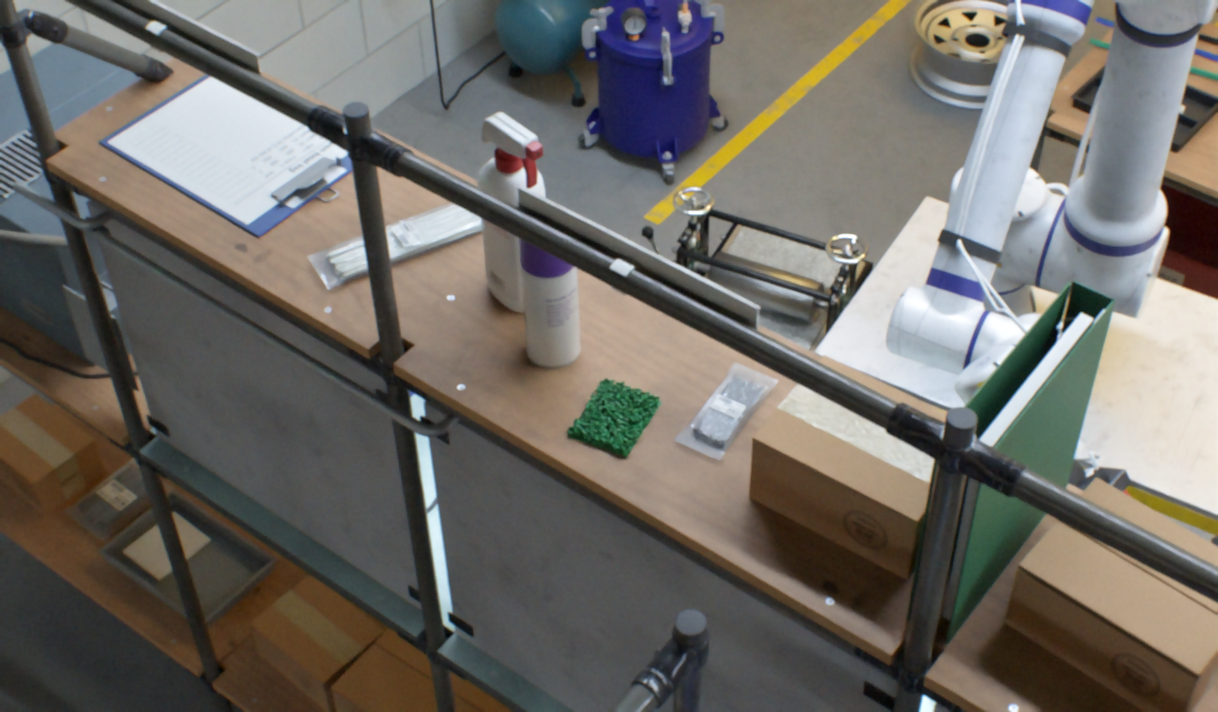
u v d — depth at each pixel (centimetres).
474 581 239.2
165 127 240.6
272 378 241.1
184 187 231.5
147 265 230.7
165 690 351.8
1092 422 287.5
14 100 299.1
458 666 249.8
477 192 180.3
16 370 291.5
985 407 170.7
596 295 217.6
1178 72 246.7
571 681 238.7
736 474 196.9
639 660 222.8
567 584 222.8
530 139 196.7
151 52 405.0
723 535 190.6
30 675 354.2
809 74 499.2
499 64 502.3
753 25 516.4
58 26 228.5
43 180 284.0
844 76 498.7
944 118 485.0
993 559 180.8
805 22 517.6
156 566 342.3
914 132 480.6
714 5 451.5
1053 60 240.2
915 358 245.6
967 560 171.2
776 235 402.4
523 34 469.7
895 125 482.8
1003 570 187.4
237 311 235.6
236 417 256.4
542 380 207.1
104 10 204.1
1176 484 278.1
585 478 196.8
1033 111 240.5
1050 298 308.4
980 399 167.8
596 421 201.6
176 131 240.0
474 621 246.8
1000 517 175.0
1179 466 280.8
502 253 208.9
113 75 304.3
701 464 197.9
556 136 478.9
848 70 500.7
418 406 285.4
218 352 247.0
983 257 241.6
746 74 499.2
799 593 185.1
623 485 195.7
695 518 192.3
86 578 342.0
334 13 451.9
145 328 258.0
